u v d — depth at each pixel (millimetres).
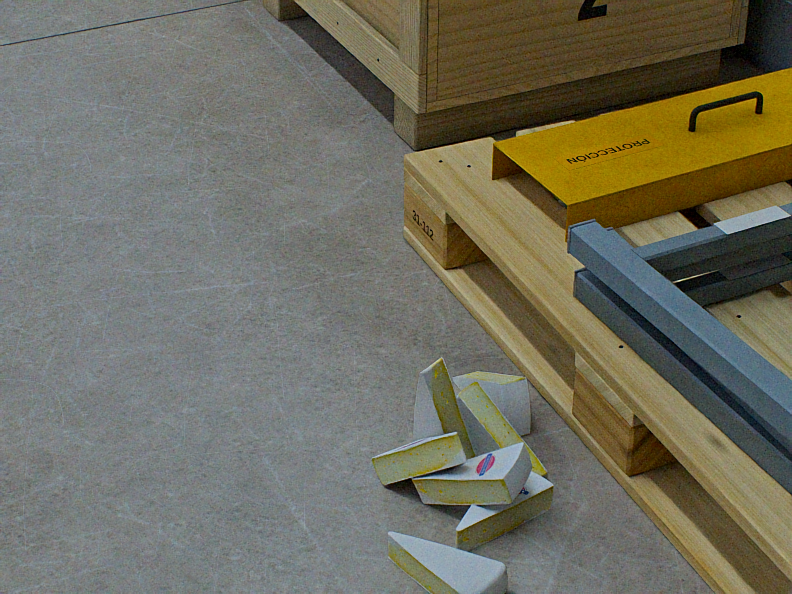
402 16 2920
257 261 2749
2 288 2681
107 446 2366
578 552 2199
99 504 2268
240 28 3446
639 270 2236
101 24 3456
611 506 2272
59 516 2248
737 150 2623
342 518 2248
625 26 3056
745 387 2062
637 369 2269
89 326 2599
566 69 3045
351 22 3112
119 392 2466
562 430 2402
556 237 2534
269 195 2916
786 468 2057
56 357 2534
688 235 2316
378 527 2235
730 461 2116
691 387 2197
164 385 2480
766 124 2691
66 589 2137
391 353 2548
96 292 2673
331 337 2580
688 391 2205
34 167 2988
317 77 3273
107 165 2995
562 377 2464
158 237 2805
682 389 2217
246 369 2513
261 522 2241
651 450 2276
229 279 2706
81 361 2526
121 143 3059
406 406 2444
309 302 2655
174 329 2594
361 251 2775
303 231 2823
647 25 3076
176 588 2140
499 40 2955
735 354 2086
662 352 2238
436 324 2610
